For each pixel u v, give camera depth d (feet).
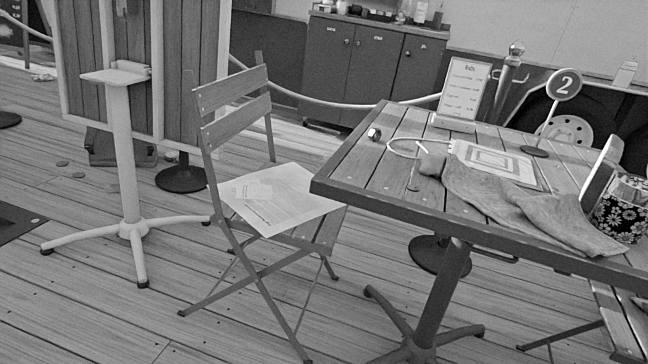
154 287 4.344
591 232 2.019
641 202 1.939
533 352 4.317
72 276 4.311
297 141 9.030
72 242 4.805
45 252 4.509
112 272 4.454
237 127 3.366
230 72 11.392
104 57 4.256
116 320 3.878
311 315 4.318
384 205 2.079
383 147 2.813
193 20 3.945
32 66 11.245
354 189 2.134
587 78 8.354
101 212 5.448
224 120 3.136
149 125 4.565
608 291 3.107
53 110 8.517
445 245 5.491
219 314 4.160
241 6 10.152
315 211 3.536
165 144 4.557
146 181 6.388
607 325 2.751
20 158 6.446
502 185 2.316
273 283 4.685
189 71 2.704
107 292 4.182
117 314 3.946
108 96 4.433
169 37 4.084
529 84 8.648
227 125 3.189
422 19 8.891
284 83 11.011
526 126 8.693
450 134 3.465
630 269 1.817
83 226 5.115
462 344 4.268
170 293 4.300
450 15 9.007
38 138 7.199
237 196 3.560
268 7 9.944
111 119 4.542
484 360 4.116
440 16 8.808
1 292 3.975
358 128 3.115
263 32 10.567
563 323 4.813
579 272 1.862
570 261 1.855
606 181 2.189
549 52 8.711
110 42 4.219
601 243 1.953
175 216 5.259
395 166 2.525
